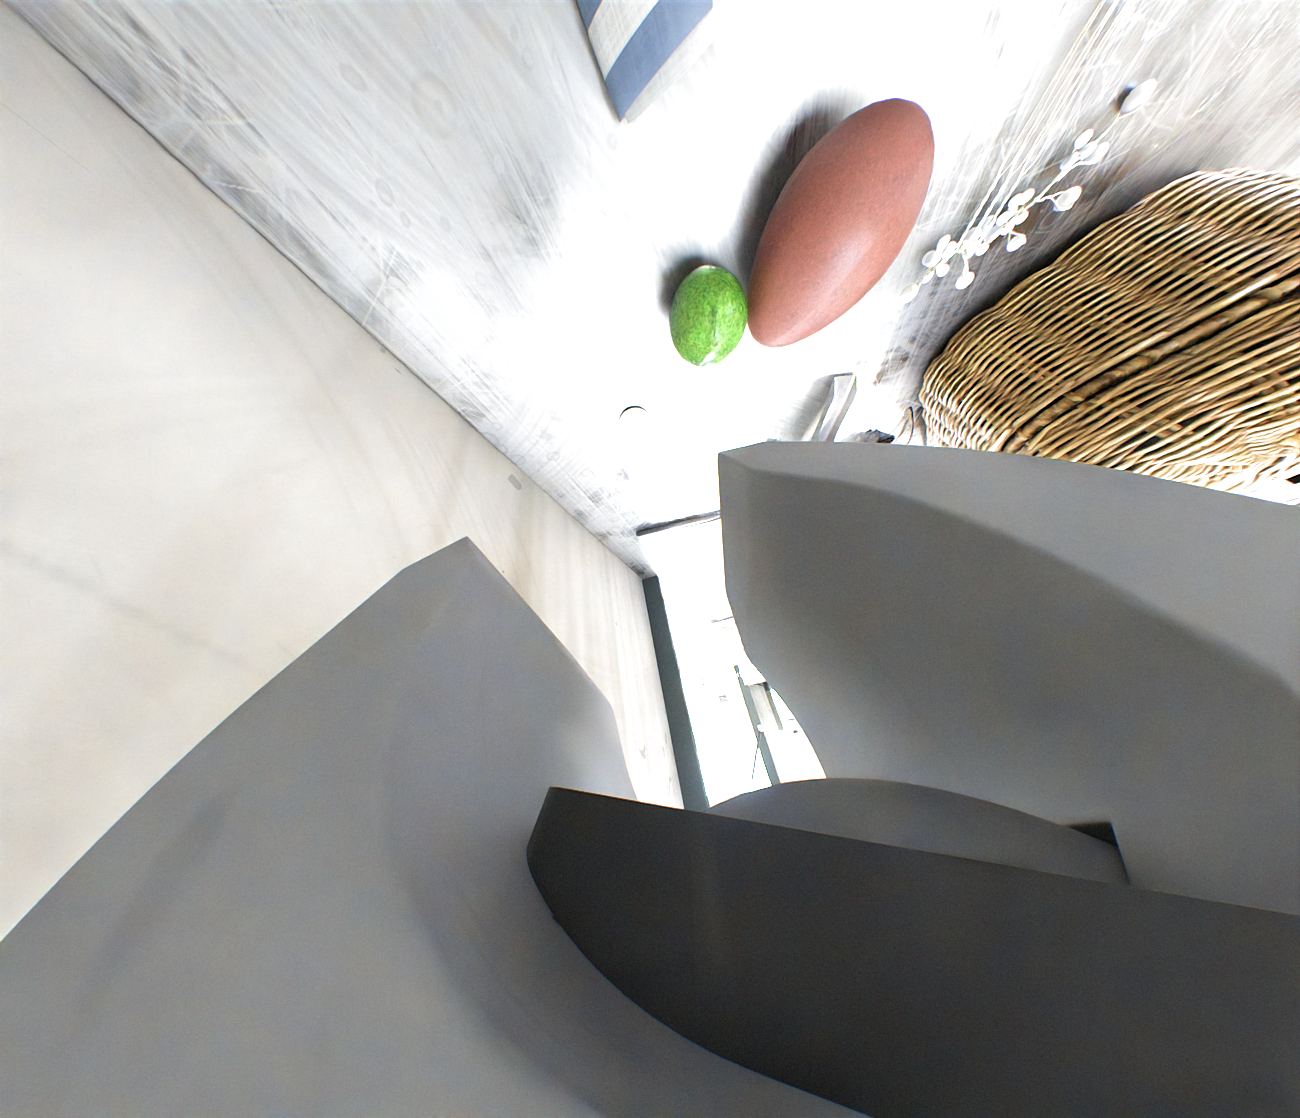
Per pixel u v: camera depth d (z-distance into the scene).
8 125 0.071
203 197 0.103
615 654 0.296
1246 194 0.131
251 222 0.112
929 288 0.175
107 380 0.072
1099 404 0.147
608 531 0.343
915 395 0.245
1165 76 0.121
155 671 0.066
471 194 0.116
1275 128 0.141
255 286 0.109
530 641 0.052
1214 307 0.128
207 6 0.080
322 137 0.100
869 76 0.109
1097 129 0.131
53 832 0.052
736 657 1.856
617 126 0.108
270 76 0.089
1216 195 0.138
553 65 0.096
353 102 0.095
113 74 0.085
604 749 0.068
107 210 0.081
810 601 0.051
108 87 0.087
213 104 0.092
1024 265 0.174
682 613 0.715
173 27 0.081
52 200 0.073
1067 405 0.159
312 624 0.093
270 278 0.114
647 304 0.157
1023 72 0.114
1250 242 0.127
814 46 0.101
